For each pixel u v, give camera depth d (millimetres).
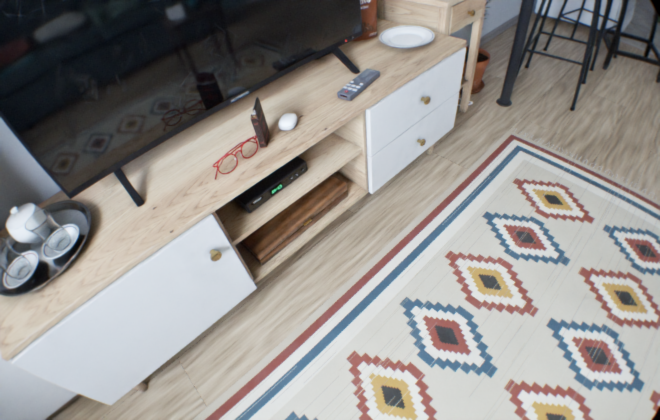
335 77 1011
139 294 686
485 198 1253
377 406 846
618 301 916
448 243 1145
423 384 866
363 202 1329
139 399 929
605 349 836
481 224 1178
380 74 988
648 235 1039
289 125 839
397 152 1128
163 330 790
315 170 981
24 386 730
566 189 1226
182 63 729
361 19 1021
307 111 905
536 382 820
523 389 815
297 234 1046
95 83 626
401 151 1144
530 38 1486
